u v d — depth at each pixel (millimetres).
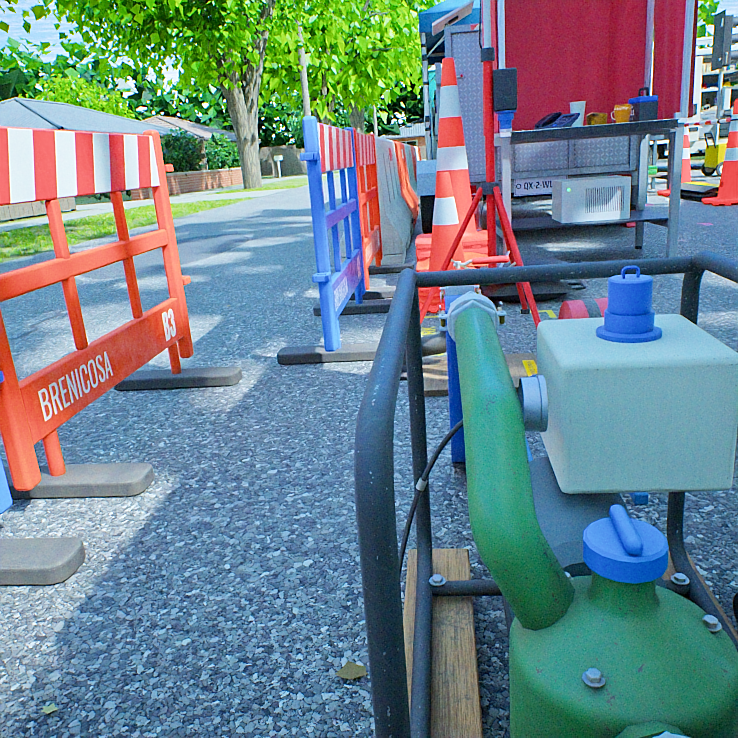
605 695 525
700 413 719
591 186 3619
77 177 1608
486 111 2282
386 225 4112
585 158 4505
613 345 765
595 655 545
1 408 1320
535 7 3793
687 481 744
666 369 709
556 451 782
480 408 647
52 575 1147
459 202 3396
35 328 3224
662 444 734
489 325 921
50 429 1458
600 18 3780
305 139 1999
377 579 401
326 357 2284
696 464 737
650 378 713
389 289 3260
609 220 3633
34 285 1425
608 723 515
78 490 1454
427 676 808
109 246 1756
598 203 3643
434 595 977
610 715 516
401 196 5805
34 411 1404
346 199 2663
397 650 419
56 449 1477
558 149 4505
